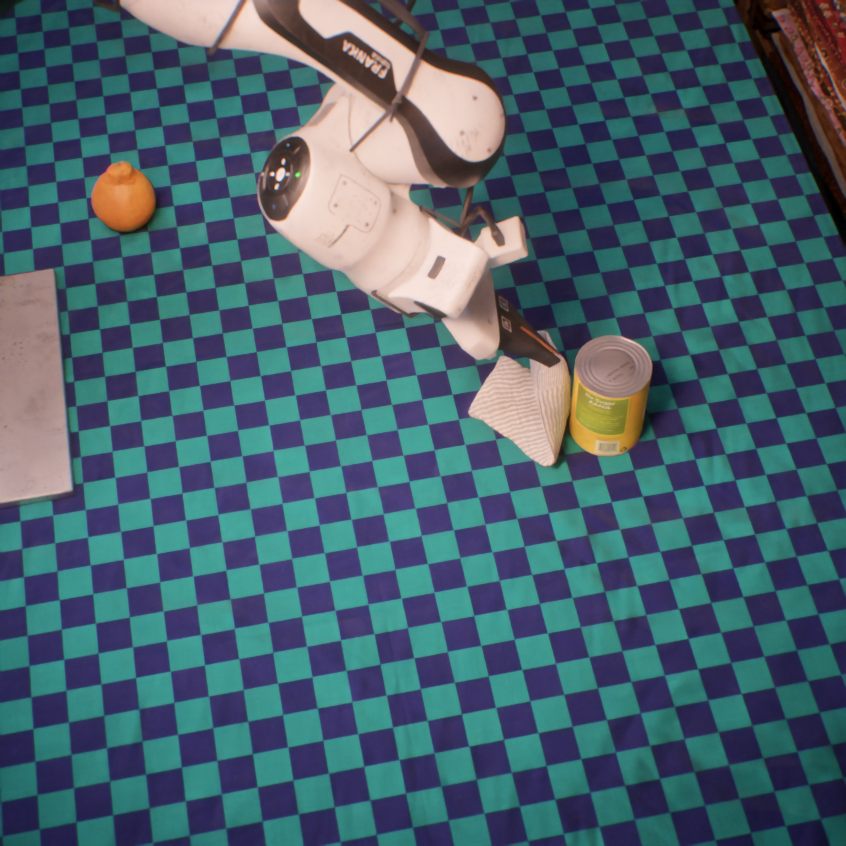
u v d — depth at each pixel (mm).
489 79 1356
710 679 1538
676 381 1737
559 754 1495
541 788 1476
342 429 1702
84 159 1925
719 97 1982
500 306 1540
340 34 1268
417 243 1415
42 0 2085
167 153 1930
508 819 1459
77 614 1578
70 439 1693
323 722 1513
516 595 1589
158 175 1910
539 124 1957
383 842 1447
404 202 1427
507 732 1507
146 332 1776
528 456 1681
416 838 1449
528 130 1951
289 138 1372
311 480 1666
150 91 1990
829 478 1667
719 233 1857
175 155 1928
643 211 1876
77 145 1938
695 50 2030
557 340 1769
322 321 1785
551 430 1638
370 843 1447
